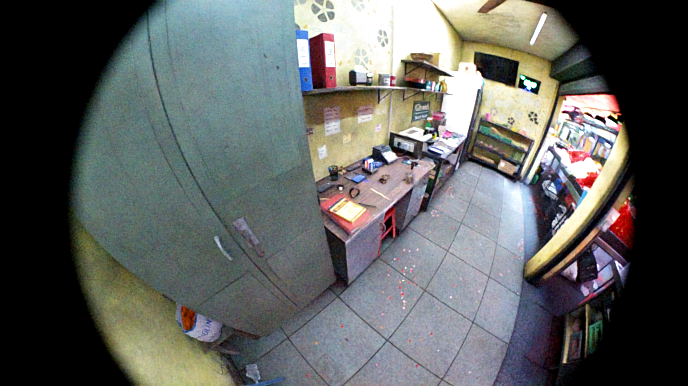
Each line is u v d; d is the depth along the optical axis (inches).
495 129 101.53
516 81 70.23
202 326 22.06
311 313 46.80
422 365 32.31
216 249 18.00
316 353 36.92
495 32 47.07
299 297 39.96
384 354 36.38
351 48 34.77
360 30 32.55
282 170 21.09
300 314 46.33
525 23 23.44
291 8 9.95
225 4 5.73
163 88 6.71
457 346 34.53
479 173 113.91
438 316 43.41
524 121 81.88
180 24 4.30
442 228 72.65
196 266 16.16
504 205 83.05
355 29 31.54
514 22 27.86
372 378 31.03
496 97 90.23
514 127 91.11
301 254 32.41
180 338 19.54
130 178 7.15
